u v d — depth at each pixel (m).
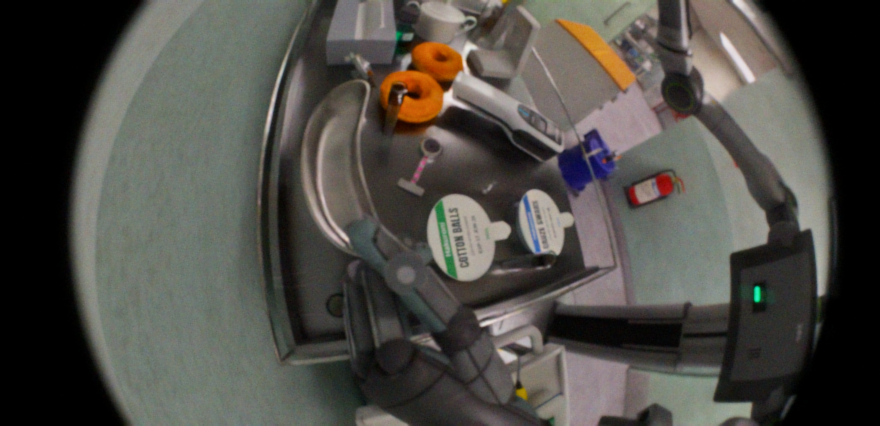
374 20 0.284
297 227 0.248
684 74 0.239
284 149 0.244
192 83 0.090
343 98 0.285
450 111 0.368
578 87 1.214
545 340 1.007
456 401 0.093
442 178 0.333
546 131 0.360
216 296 0.145
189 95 0.091
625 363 0.593
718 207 0.892
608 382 1.450
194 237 0.123
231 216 0.200
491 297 0.317
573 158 1.471
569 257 0.388
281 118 0.235
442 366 0.100
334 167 0.277
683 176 1.140
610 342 0.688
